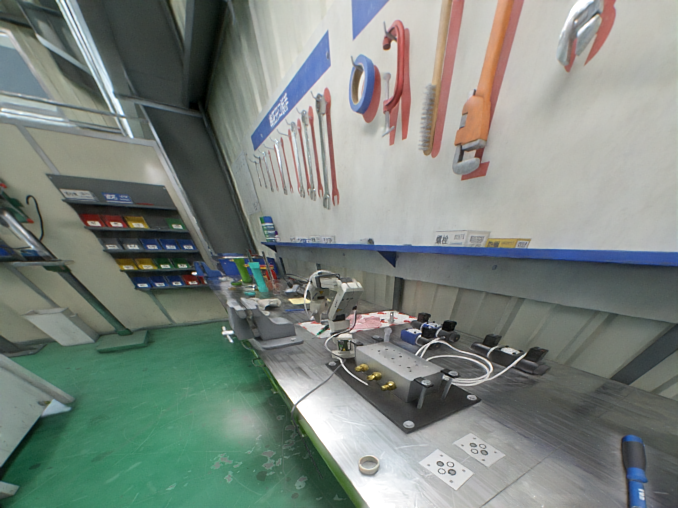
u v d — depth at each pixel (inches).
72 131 68.93
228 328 115.35
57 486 40.70
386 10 22.01
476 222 24.32
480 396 18.86
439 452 13.64
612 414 17.08
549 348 26.00
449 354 25.97
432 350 26.88
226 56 51.57
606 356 22.25
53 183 73.05
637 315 18.08
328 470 44.36
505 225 22.36
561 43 14.22
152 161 79.66
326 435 14.80
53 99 166.45
